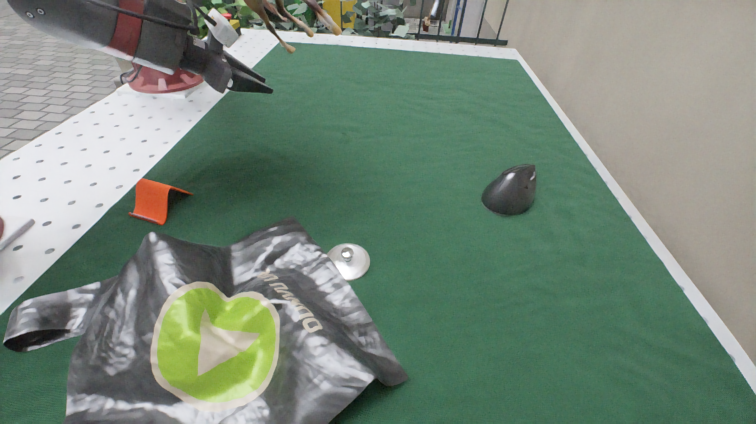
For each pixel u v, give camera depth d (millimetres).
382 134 764
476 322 423
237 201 574
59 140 693
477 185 637
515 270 488
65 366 361
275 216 551
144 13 421
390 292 451
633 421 345
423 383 365
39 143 681
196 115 799
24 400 335
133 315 364
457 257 502
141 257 386
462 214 574
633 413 351
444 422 337
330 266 467
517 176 555
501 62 1185
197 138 720
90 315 400
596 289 468
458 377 371
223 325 379
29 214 530
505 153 728
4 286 432
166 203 522
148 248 377
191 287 369
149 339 343
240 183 611
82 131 723
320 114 825
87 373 342
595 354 397
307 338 346
